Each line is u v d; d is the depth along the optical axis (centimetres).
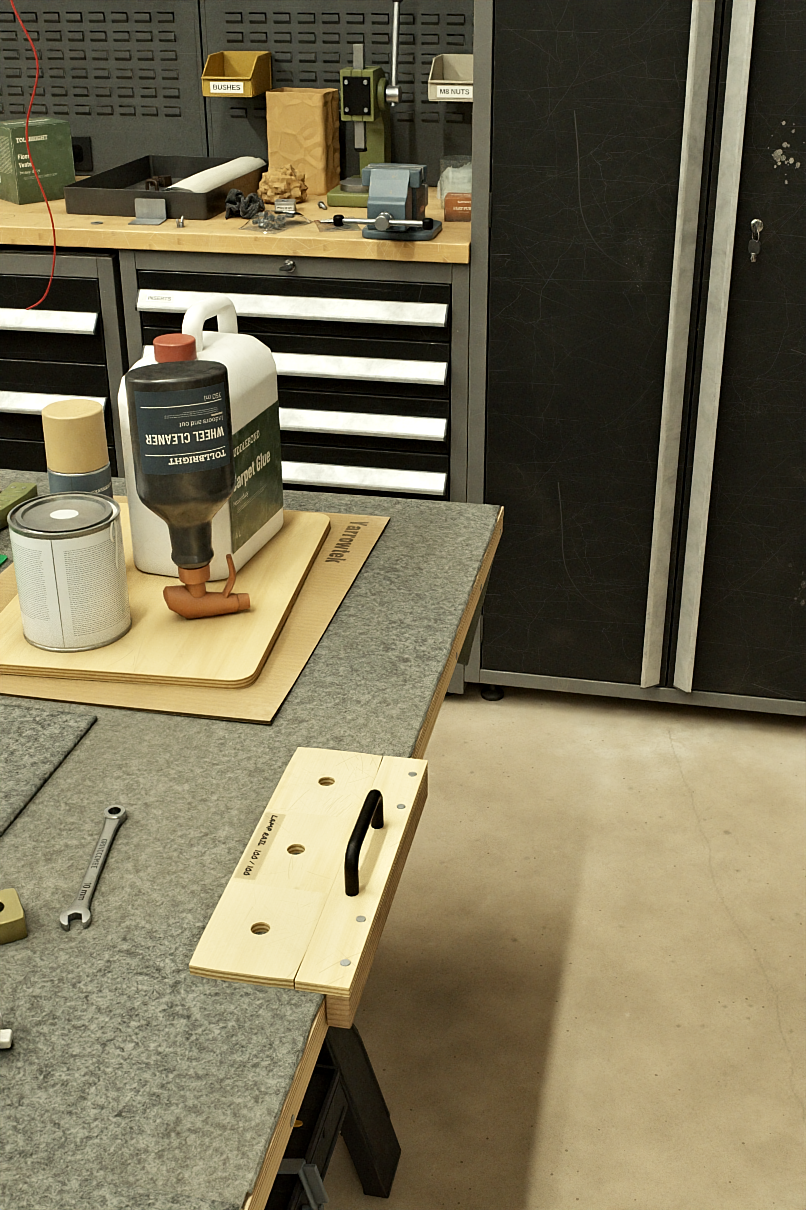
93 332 269.4
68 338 274.4
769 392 249.5
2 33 302.7
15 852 115.0
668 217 240.1
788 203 234.9
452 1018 210.3
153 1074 93.1
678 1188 181.8
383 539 171.0
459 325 256.3
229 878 111.9
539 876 240.8
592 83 233.3
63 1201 83.6
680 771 269.5
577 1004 212.7
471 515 177.5
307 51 291.4
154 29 296.0
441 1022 209.5
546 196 243.0
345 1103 171.6
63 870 112.9
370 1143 176.6
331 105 285.9
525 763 272.4
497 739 280.2
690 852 246.6
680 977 217.9
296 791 121.2
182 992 100.2
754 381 249.2
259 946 103.2
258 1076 92.9
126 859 114.2
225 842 116.2
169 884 111.2
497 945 225.0
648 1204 179.6
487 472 267.8
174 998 99.6
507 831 252.6
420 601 155.9
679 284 242.1
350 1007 100.2
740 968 219.6
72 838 116.8
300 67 293.1
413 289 255.3
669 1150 187.5
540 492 267.2
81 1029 96.9
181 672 138.5
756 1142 188.5
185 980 101.3
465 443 266.0
